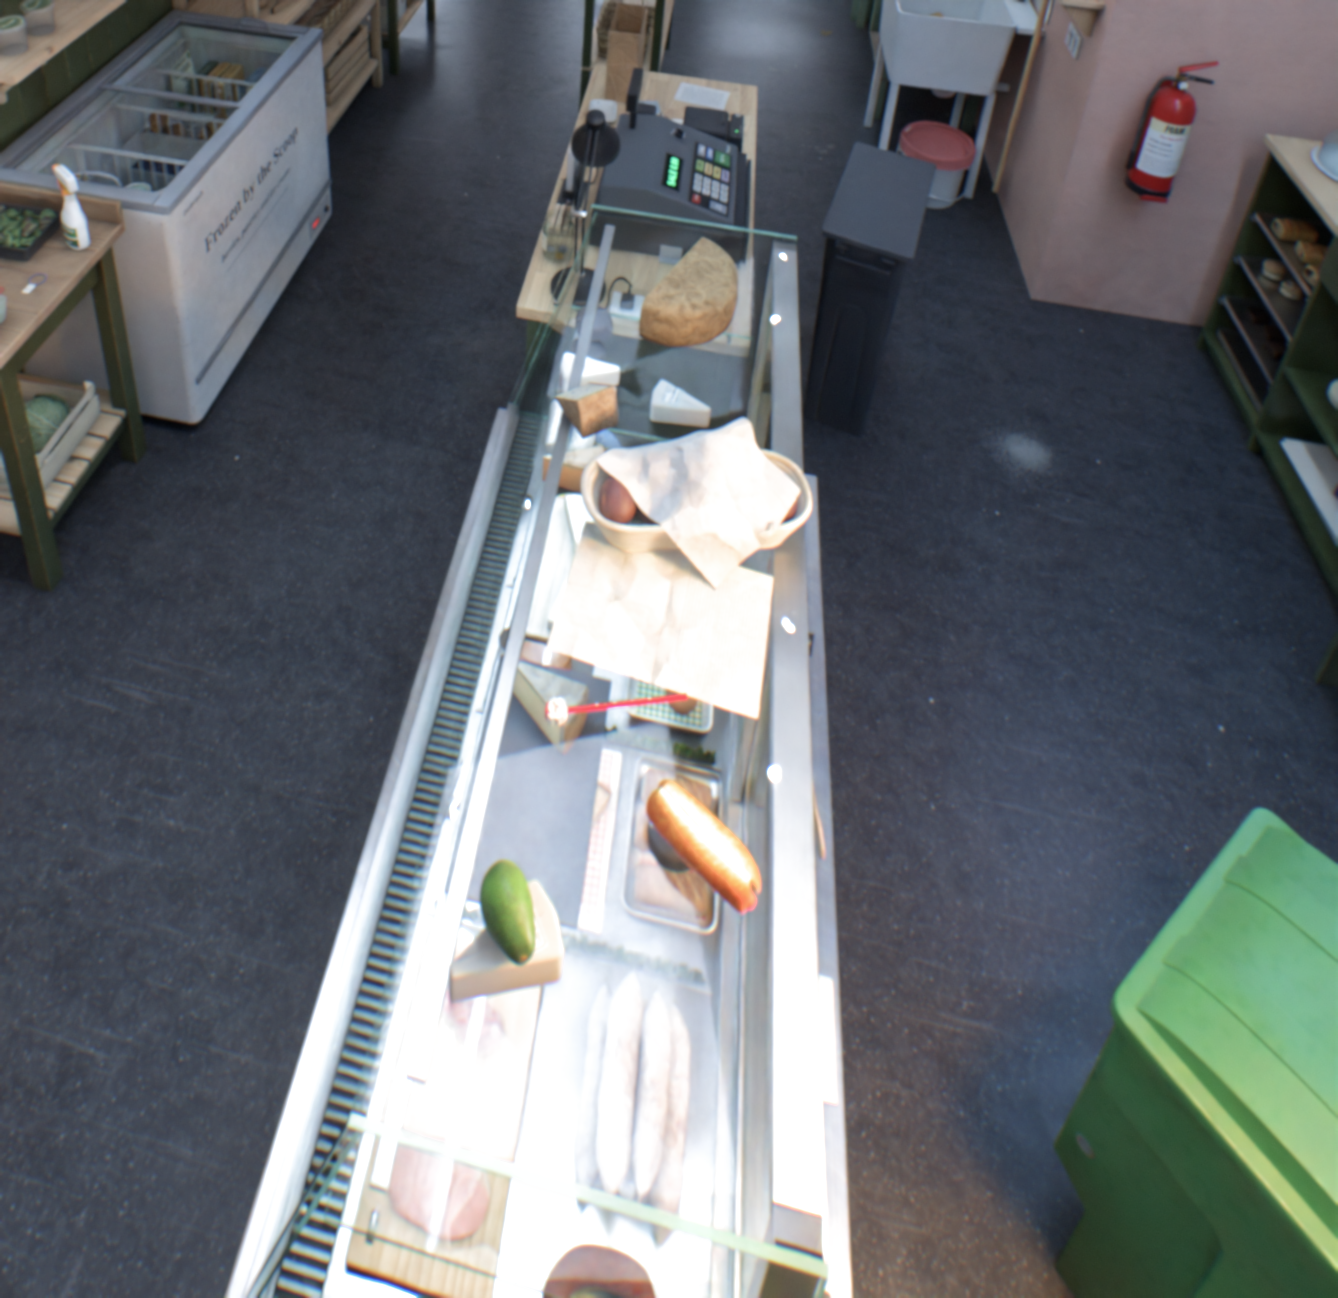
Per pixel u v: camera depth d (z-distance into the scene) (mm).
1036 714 2688
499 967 1084
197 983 2139
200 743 2547
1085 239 3976
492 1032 1560
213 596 2885
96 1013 2091
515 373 3665
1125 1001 1557
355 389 3571
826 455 3400
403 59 5667
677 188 2826
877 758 2578
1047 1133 1990
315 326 3832
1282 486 3273
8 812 2399
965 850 2407
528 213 4489
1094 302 4076
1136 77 3684
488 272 4137
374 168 4743
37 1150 1916
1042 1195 1916
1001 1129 1992
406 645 2784
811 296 4087
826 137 5131
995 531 3170
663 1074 1485
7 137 3255
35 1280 1778
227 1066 2028
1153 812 2494
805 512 1571
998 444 3469
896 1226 1874
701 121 3225
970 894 2331
